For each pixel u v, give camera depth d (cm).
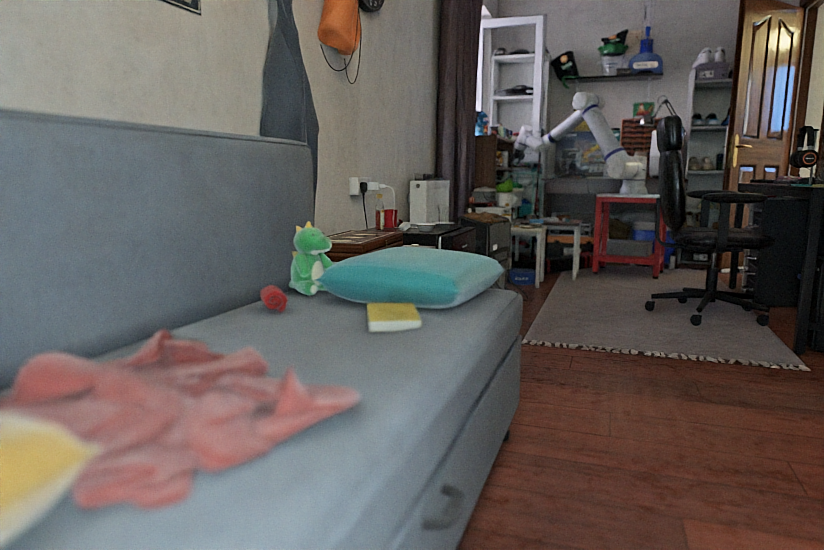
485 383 126.9
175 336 120.1
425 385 95.3
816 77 480.4
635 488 143.6
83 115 134.5
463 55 408.0
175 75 161.4
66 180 105.4
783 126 482.1
